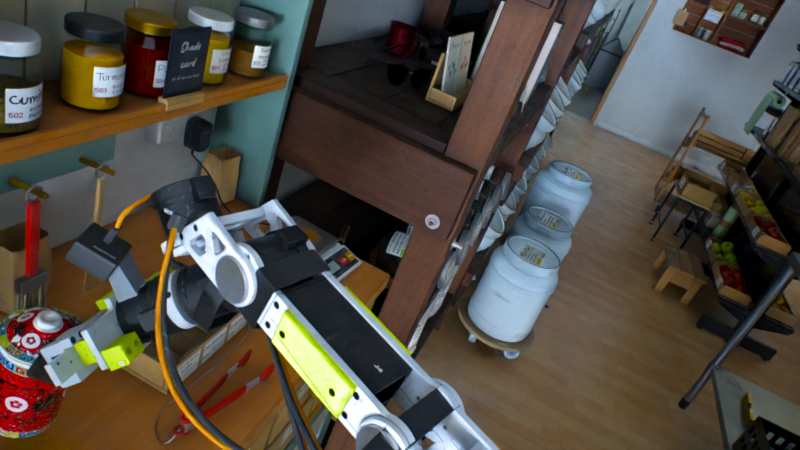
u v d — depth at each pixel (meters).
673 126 7.123
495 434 2.249
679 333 3.430
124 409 0.790
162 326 0.476
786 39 6.402
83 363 0.524
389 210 1.266
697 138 4.926
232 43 1.101
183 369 0.838
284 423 1.019
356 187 1.276
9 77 0.702
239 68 1.101
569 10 2.015
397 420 0.410
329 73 1.361
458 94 1.551
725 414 2.365
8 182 0.687
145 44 0.849
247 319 0.493
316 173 1.302
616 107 7.286
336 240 1.250
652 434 2.557
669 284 3.982
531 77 1.715
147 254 1.077
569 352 2.890
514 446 2.228
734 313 3.455
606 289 3.609
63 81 0.783
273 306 0.467
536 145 2.572
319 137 1.266
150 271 1.041
